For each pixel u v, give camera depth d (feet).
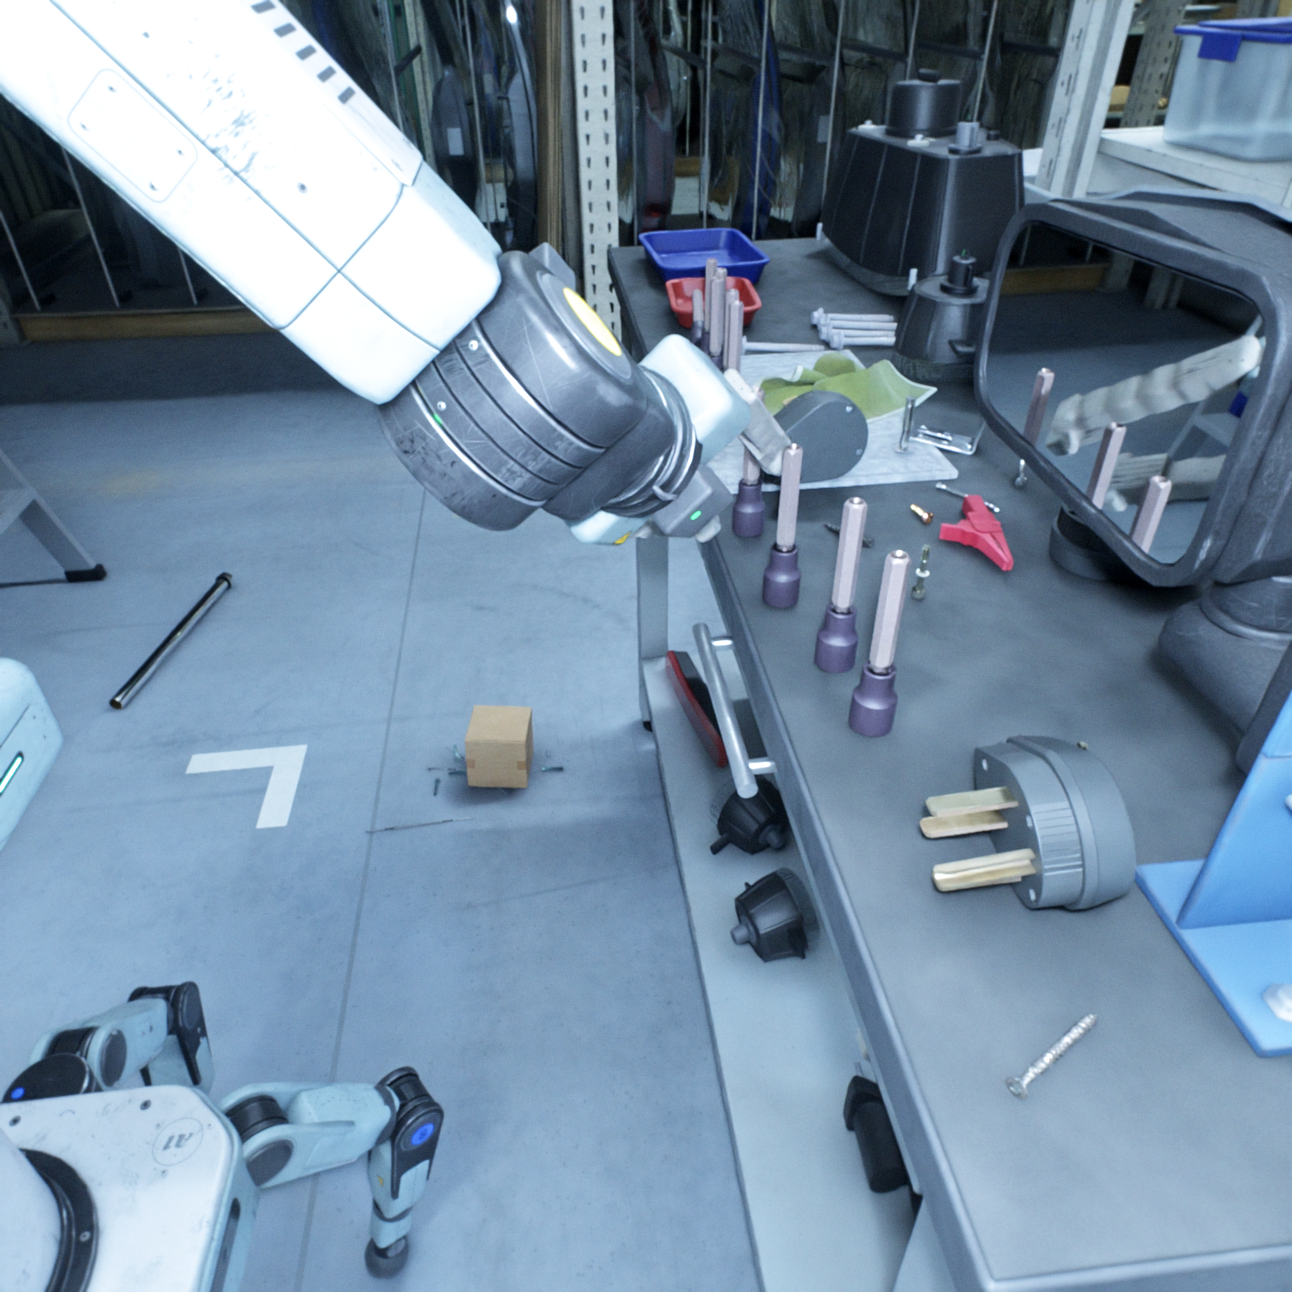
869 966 1.221
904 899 1.299
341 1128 2.753
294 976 4.436
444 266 0.934
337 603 7.047
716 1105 3.904
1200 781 1.478
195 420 9.965
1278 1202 0.985
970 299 2.736
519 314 0.976
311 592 7.177
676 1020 4.217
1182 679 1.686
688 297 3.606
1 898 4.847
